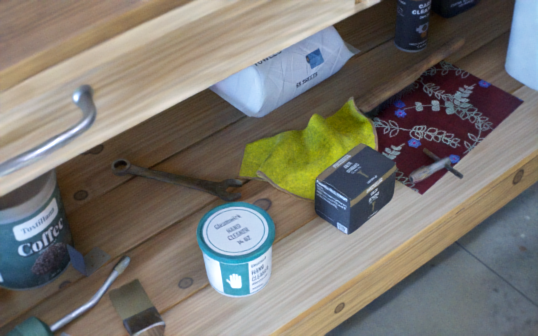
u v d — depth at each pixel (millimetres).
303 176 1440
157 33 704
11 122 723
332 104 1576
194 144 1516
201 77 845
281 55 1497
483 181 1431
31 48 639
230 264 1217
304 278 1297
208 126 1542
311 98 1590
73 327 1240
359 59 1669
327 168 1348
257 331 1231
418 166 1456
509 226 1692
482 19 1760
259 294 1278
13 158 696
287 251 1335
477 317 1540
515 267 1619
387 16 1771
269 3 850
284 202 1408
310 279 1296
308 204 1403
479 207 1449
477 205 1439
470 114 1547
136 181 1449
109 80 771
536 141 1497
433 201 1402
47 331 1174
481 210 1461
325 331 1328
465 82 1612
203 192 1427
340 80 1625
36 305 1275
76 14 668
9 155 741
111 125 802
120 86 784
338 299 1298
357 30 1737
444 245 1438
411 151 1482
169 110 1575
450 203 1398
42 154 704
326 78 1595
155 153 1496
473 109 1557
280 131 1528
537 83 1578
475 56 1671
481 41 1706
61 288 1292
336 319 1329
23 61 631
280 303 1265
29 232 1216
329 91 1603
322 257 1325
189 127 1541
